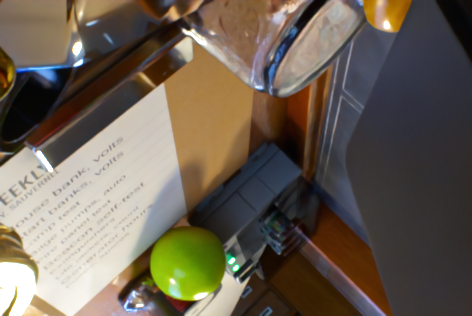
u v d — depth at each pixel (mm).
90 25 126
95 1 122
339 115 566
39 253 422
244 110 522
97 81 317
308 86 525
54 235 419
